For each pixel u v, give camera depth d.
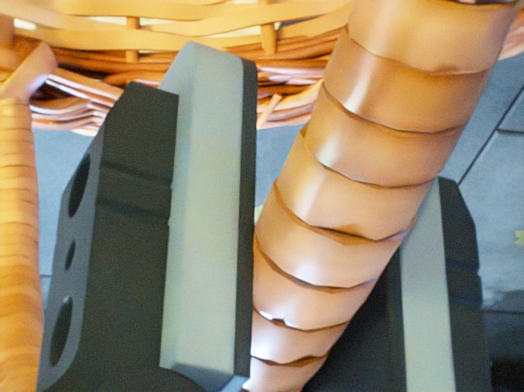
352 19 0.093
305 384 0.123
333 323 0.109
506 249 2.425
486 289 2.553
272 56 0.281
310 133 0.098
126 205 0.109
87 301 0.102
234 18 0.285
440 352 0.110
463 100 0.093
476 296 0.122
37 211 0.263
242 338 0.102
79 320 0.102
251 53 0.283
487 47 0.090
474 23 0.088
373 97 0.092
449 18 0.088
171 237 0.109
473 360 0.117
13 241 0.254
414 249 0.116
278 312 0.107
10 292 0.244
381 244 0.101
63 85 0.278
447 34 0.088
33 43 0.278
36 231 0.260
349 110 0.095
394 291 0.112
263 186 2.193
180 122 0.116
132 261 0.106
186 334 0.100
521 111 2.056
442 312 0.113
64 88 0.279
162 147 0.115
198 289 0.103
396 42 0.090
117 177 0.110
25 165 0.265
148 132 0.115
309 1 0.283
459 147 2.130
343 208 0.098
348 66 0.094
